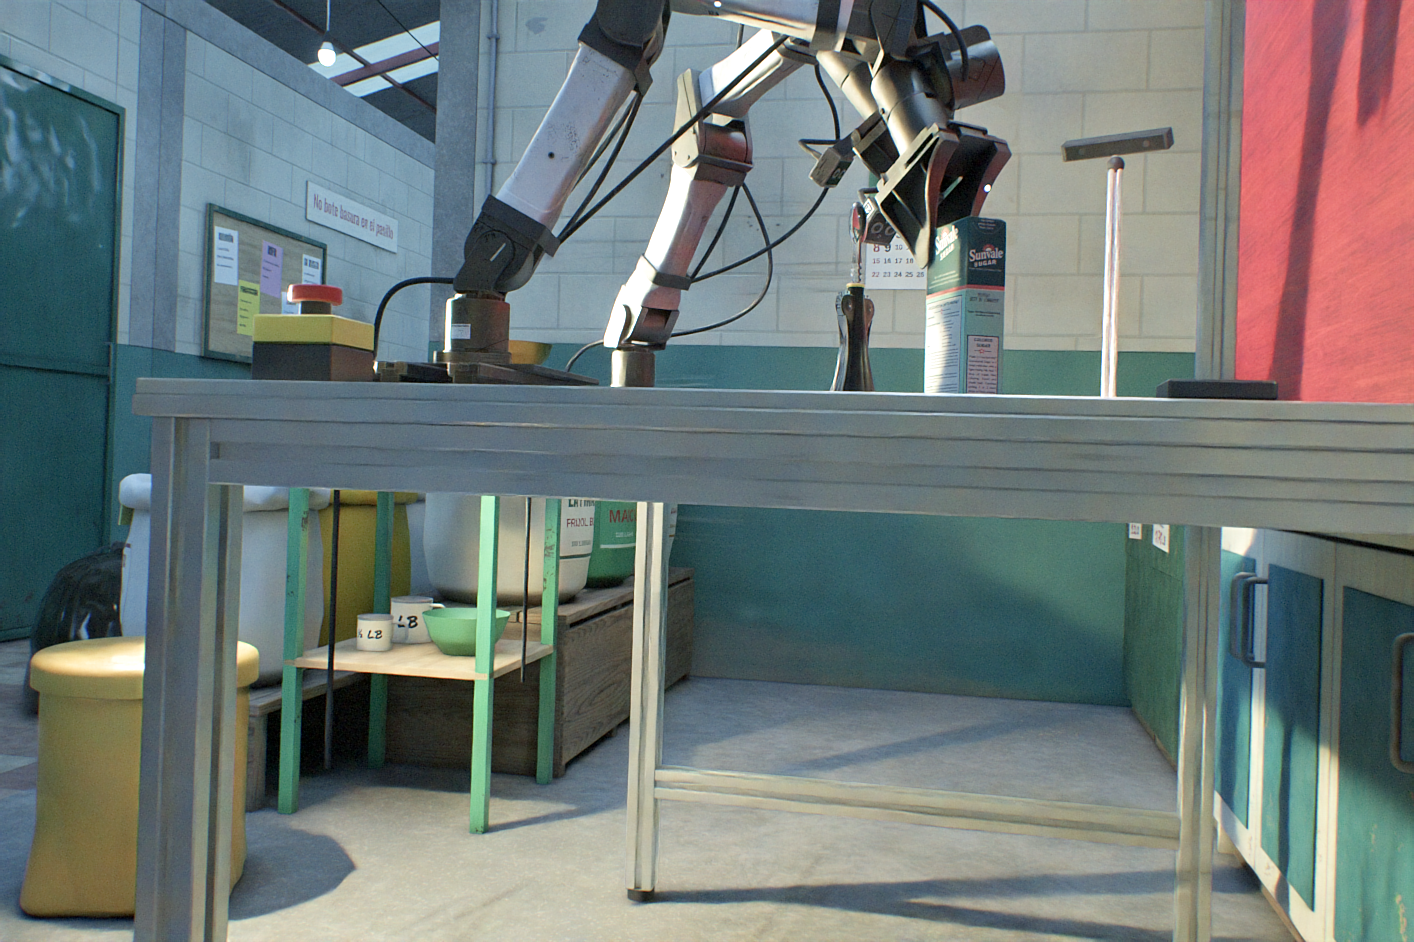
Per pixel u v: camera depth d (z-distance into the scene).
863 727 3.674
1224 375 0.762
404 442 0.867
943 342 1.160
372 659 2.623
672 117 4.496
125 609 2.779
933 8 1.220
